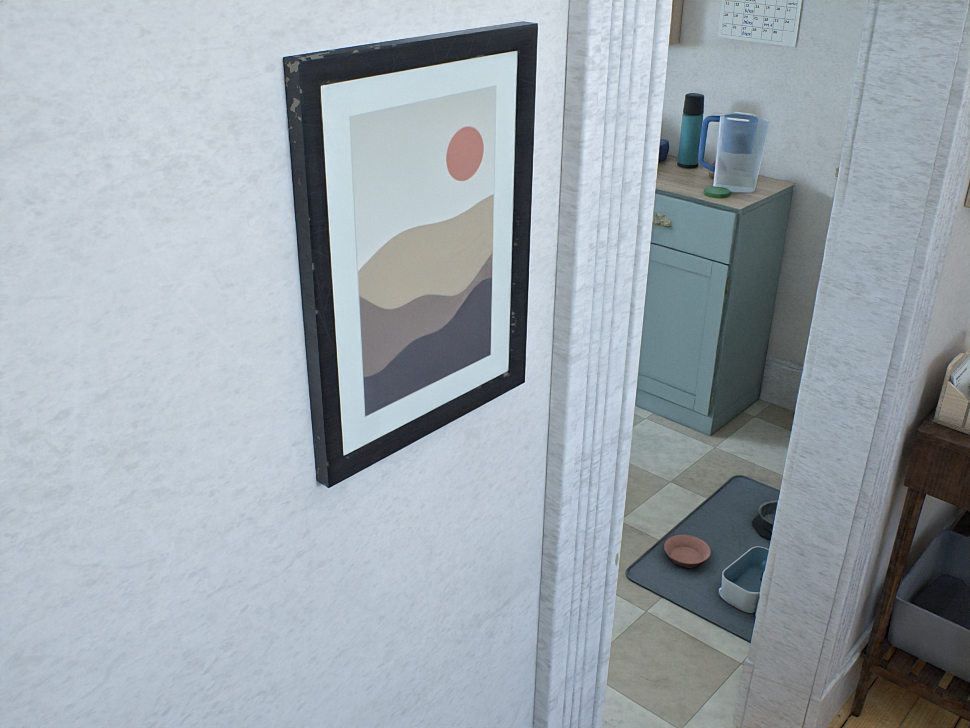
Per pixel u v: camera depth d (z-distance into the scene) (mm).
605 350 908
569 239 816
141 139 508
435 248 696
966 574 2441
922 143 1564
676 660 2508
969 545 2416
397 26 616
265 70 552
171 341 564
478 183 709
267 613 701
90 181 494
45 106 464
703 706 2367
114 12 475
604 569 1068
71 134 478
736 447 3450
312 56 560
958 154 1587
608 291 878
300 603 725
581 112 763
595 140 793
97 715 610
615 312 901
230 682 694
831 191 3306
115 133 496
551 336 866
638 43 789
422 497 798
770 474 3296
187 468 603
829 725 2266
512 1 689
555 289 847
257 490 654
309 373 653
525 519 935
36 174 472
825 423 1865
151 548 601
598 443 956
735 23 3330
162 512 599
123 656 611
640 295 920
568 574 1006
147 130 509
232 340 598
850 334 1767
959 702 2120
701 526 3022
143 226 526
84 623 580
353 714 823
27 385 504
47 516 538
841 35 3101
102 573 579
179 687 657
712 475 3288
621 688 2420
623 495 1030
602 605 1095
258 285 599
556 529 953
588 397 914
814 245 3417
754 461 3368
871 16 1555
